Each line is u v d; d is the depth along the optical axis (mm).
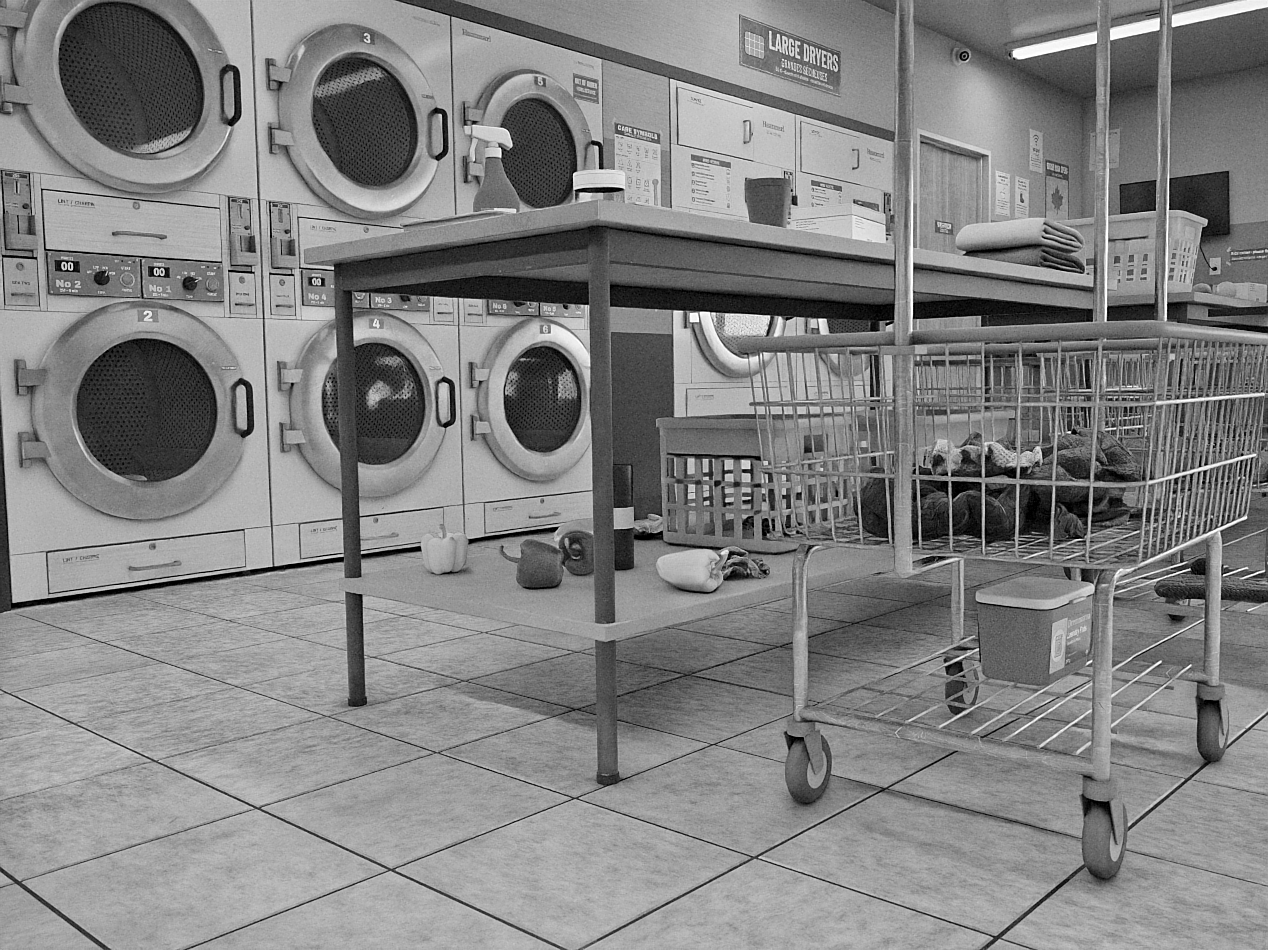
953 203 7285
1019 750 1408
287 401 3772
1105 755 1342
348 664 2165
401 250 1922
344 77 4401
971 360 3424
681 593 1940
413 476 4108
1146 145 8281
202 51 3467
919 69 6747
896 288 1362
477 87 4309
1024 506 1448
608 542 1695
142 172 3348
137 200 3380
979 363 3408
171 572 3499
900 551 1380
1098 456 1659
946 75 6992
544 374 5089
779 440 2327
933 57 6865
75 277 3250
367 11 3941
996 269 2532
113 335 3303
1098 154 1900
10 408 3148
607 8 4822
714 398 5430
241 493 3664
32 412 3176
